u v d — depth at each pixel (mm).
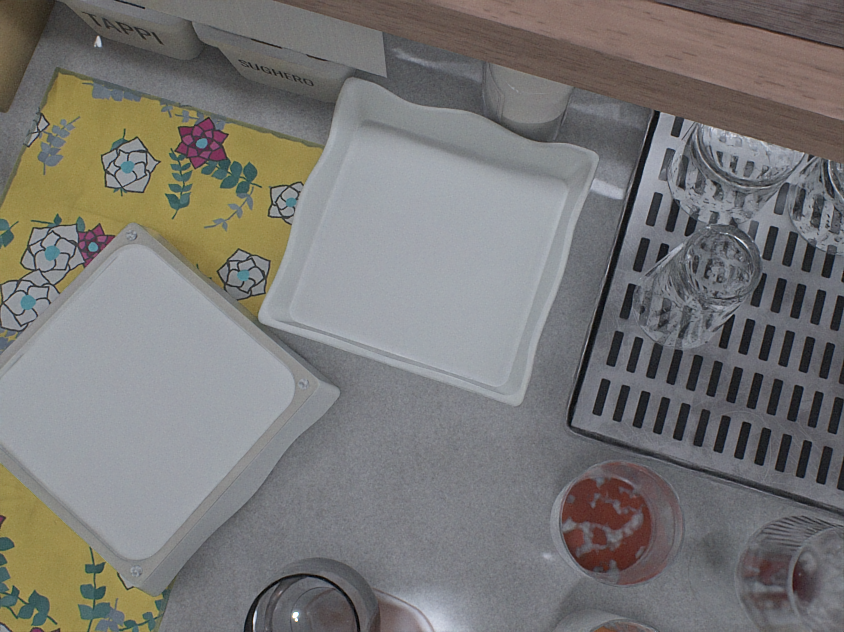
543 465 756
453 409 765
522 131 767
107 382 719
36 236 792
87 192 800
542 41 297
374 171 787
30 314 779
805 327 762
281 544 743
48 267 787
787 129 303
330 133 763
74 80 821
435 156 790
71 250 790
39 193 800
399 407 765
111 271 737
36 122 813
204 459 708
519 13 293
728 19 293
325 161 758
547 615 733
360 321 762
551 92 757
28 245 791
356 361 773
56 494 701
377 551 742
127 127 812
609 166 807
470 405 766
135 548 694
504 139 766
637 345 758
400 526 746
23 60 814
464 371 754
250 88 821
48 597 734
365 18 317
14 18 784
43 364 722
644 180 786
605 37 291
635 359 756
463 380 724
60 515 691
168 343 725
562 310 782
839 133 296
